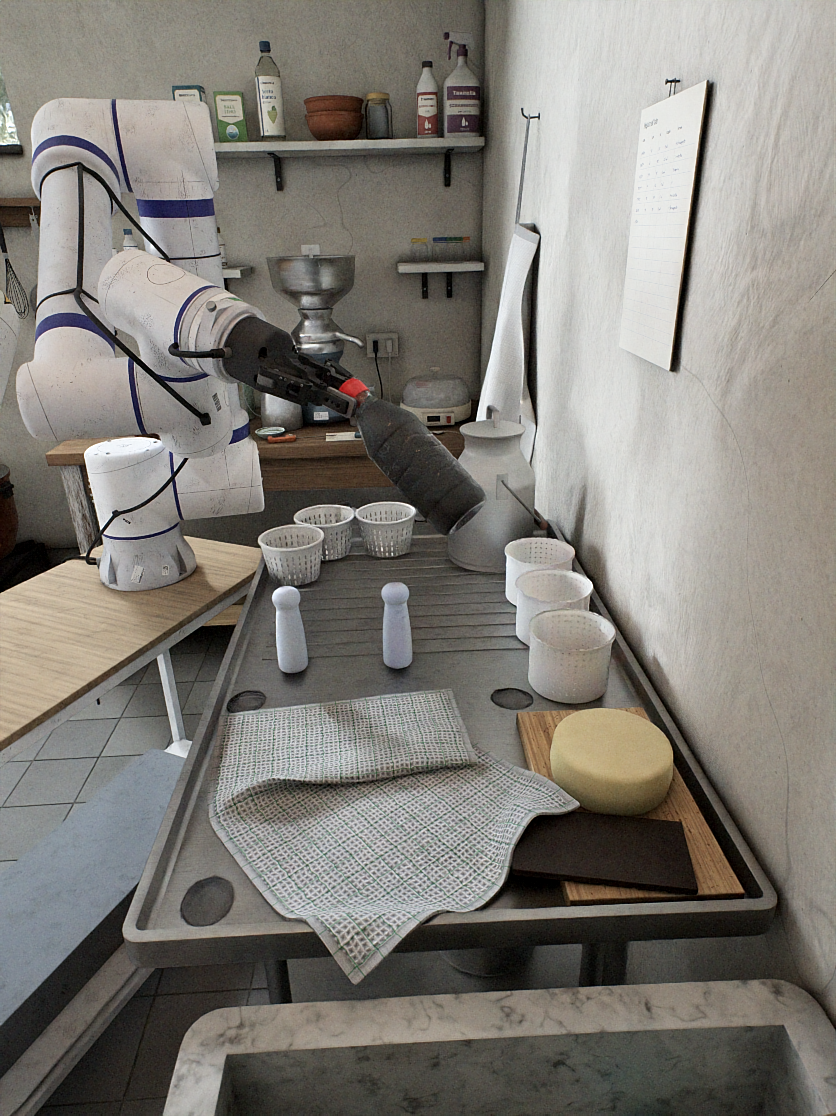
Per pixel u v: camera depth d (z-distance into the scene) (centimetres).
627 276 104.5
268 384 78.3
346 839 80.1
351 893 73.6
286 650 107.9
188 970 161.6
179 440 98.9
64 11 231.5
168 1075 142.1
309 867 76.8
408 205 257.1
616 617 119.1
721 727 81.7
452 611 127.7
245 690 107.3
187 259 129.7
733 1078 65.3
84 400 91.6
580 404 136.0
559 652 99.2
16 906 148.1
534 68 164.7
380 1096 64.4
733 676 78.3
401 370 280.7
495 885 73.4
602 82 116.0
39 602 149.1
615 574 118.7
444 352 278.5
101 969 146.1
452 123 235.0
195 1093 58.5
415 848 78.7
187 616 142.0
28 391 90.2
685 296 86.9
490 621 124.1
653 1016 63.1
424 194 255.8
